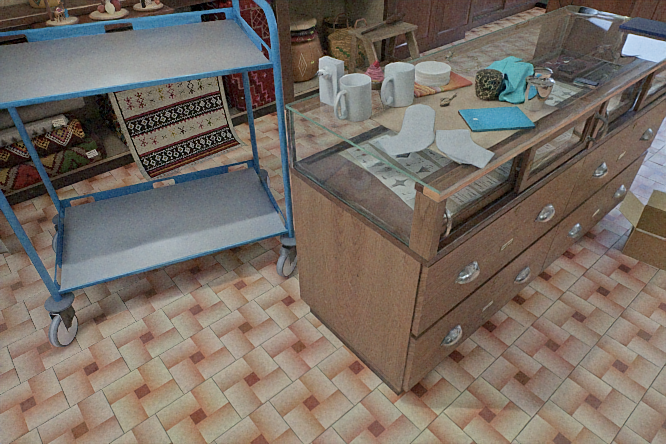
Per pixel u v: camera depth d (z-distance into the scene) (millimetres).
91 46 1531
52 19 1953
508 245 1383
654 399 1506
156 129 2538
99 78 1320
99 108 2717
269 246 2082
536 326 1734
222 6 2529
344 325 1552
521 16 4891
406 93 1208
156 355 1636
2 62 1418
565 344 1671
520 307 1806
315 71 3282
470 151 1039
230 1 2536
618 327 1731
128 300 1834
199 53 1479
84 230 1842
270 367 1599
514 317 1768
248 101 1988
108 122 2675
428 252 1047
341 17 3648
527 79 1181
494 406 1487
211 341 1682
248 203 1980
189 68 1379
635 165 2012
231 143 2790
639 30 1727
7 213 1354
